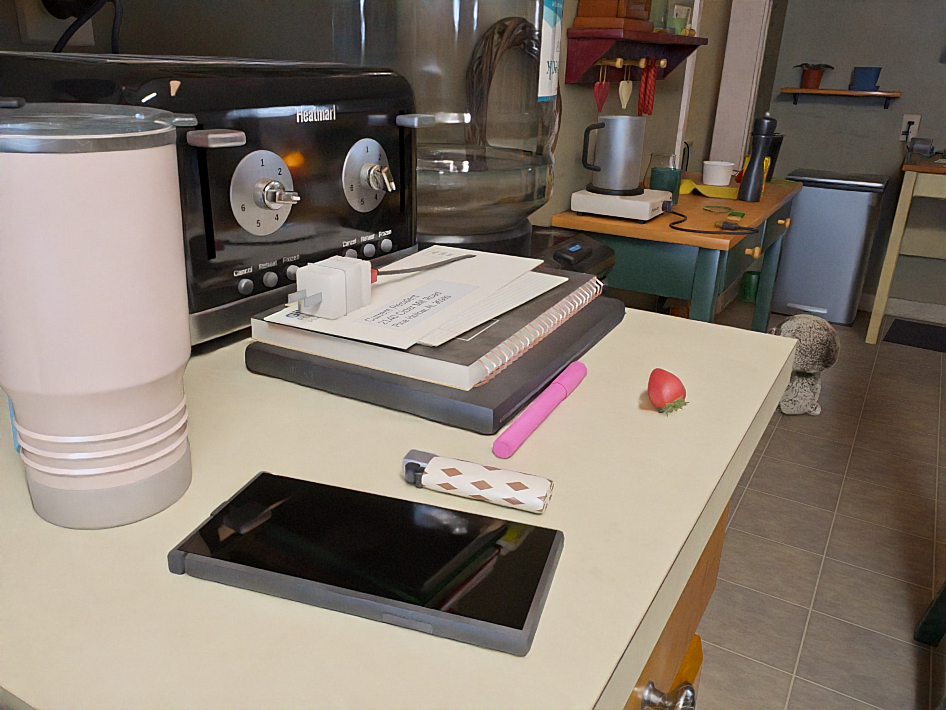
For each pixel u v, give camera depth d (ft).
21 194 0.954
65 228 0.979
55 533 1.152
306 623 0.988
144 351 1.091
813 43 11.782
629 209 5.574
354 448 1.420
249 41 2.999
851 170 12.023
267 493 1.203
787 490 7.190
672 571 1.147
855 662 5.173
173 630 0.970
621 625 1.003
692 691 1.469
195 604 1.015
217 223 1.732
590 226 5.666
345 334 1.579
